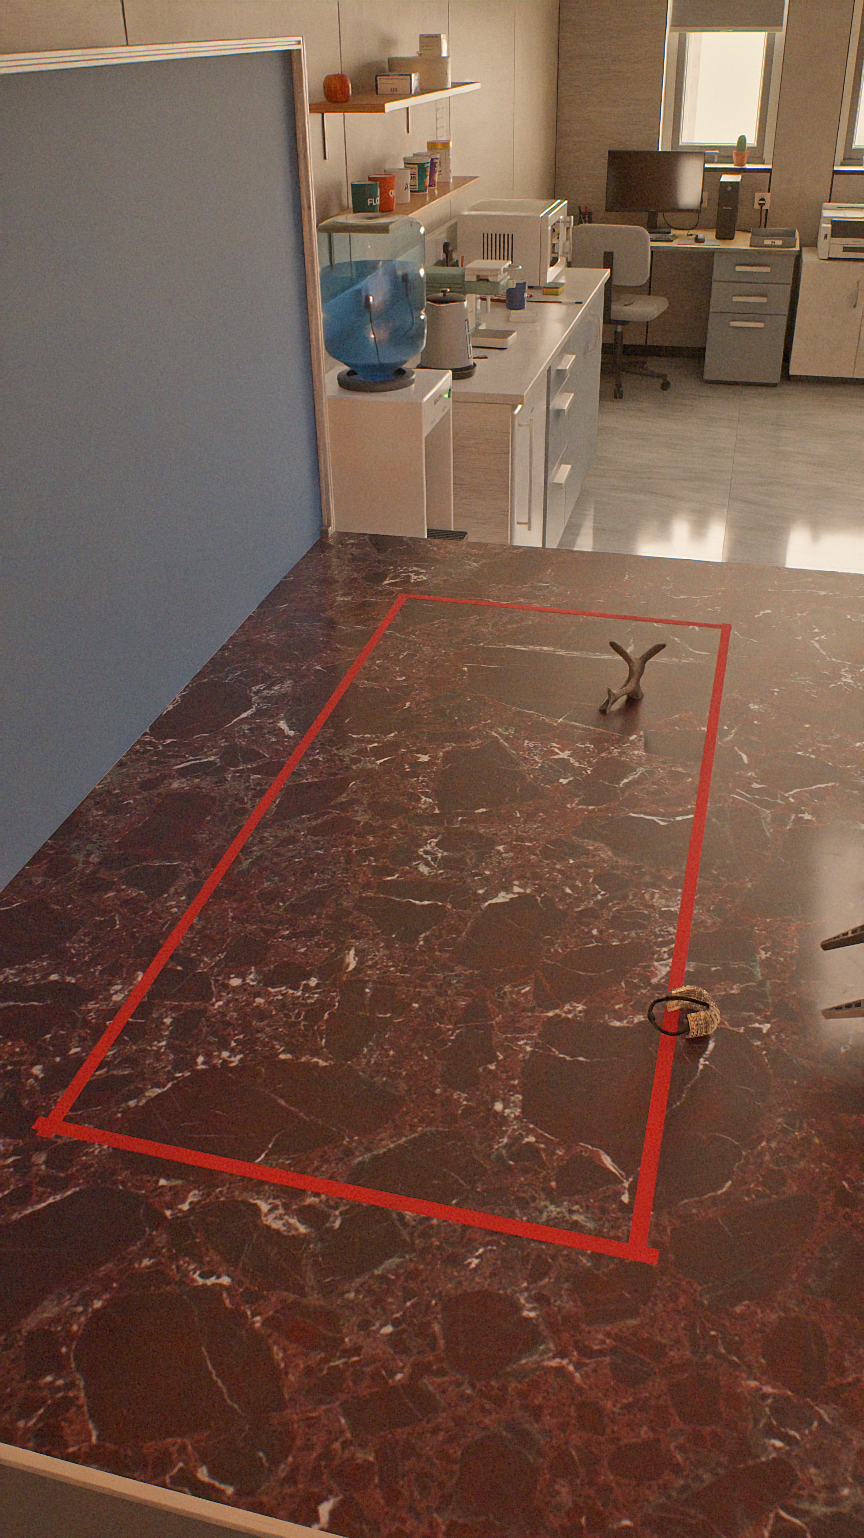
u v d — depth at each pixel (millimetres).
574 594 2263
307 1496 892
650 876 1530
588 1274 1049
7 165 1354
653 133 6804
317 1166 1154
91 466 1614
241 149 1937
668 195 6782
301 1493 894
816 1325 1003
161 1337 1004
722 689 1941
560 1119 1198
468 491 3599
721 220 6592
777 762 1753
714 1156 1155
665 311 7293
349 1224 1098
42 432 1492
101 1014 1335
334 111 3181
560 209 4774
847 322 6611
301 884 1528
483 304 4467
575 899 1493
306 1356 988
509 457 3515
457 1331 1006
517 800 1681
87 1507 1518
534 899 1495
